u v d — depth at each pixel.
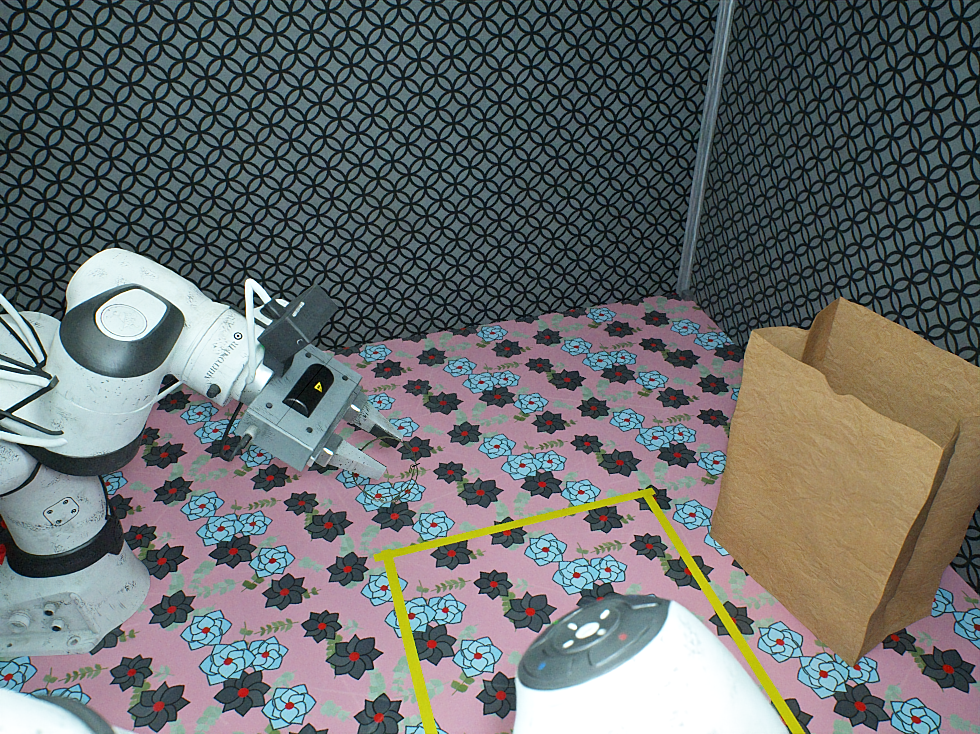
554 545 1.182
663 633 0.319
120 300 0.728
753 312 1.516
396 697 0.988
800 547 1.030
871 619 0.977
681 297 1.735
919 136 1.072
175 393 1.470
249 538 1.192
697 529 1.207
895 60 1.089
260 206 1.381
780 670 1.018
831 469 0.948
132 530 1.204
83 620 1.038
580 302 1.694
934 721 0.963
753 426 1.039
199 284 1.427
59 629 1.027
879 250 1.178
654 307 1.707
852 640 0.996
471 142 1.428
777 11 1.303
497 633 1.061
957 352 1.073
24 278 1.333
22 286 1.340
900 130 1.101
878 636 1.039
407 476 1.297
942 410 0.975
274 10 1.220
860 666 1.022
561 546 1.180
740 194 1.491
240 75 1.257
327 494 1.265
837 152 1.226
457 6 1.294
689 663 0.318
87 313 0.702
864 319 1.033
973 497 0.945
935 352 0.964
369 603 1.099
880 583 0.931
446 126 1.398
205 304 0.803
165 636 1.057
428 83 1.348
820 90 1.239
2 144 1.214
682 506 1.245
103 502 1.021
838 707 0.977
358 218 1.445
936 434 0.998
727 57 1.456
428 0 1.276
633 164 1.547
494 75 1.373
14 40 1.145
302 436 0.784
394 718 0.966
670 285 1.738
